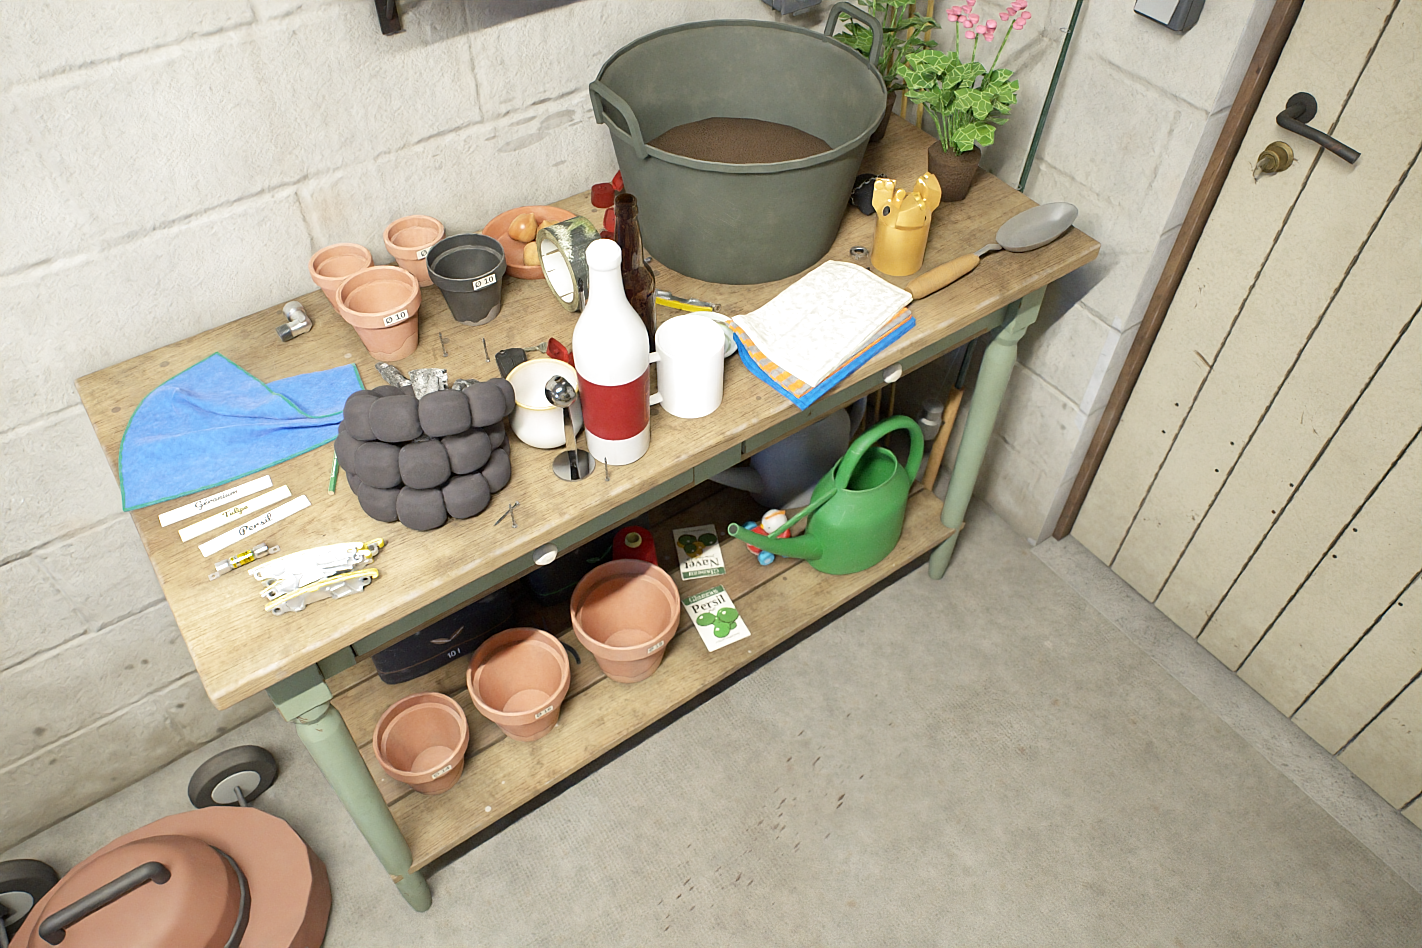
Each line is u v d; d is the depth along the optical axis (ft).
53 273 3.914
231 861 5.154
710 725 6.246
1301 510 5.559
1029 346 6.379
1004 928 5.478
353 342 4.364
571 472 3.876
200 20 3.675
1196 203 5.185
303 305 4.522
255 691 3.333
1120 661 6.589
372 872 5.627
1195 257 5.423
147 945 4.581
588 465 3.900
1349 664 5.735
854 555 6.146
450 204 4.762
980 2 5.542
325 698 3.792
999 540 7.234
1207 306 5.492
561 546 4.167
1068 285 5.896
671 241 4.561
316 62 4.002
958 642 6.667
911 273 4.726
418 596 3.524
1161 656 6.614
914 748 6.165
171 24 3.628
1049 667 6.552
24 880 5.163
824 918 5.499
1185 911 5.551
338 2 3.914
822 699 6.376
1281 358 5.263
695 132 5.006
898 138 5.526
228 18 3.726
